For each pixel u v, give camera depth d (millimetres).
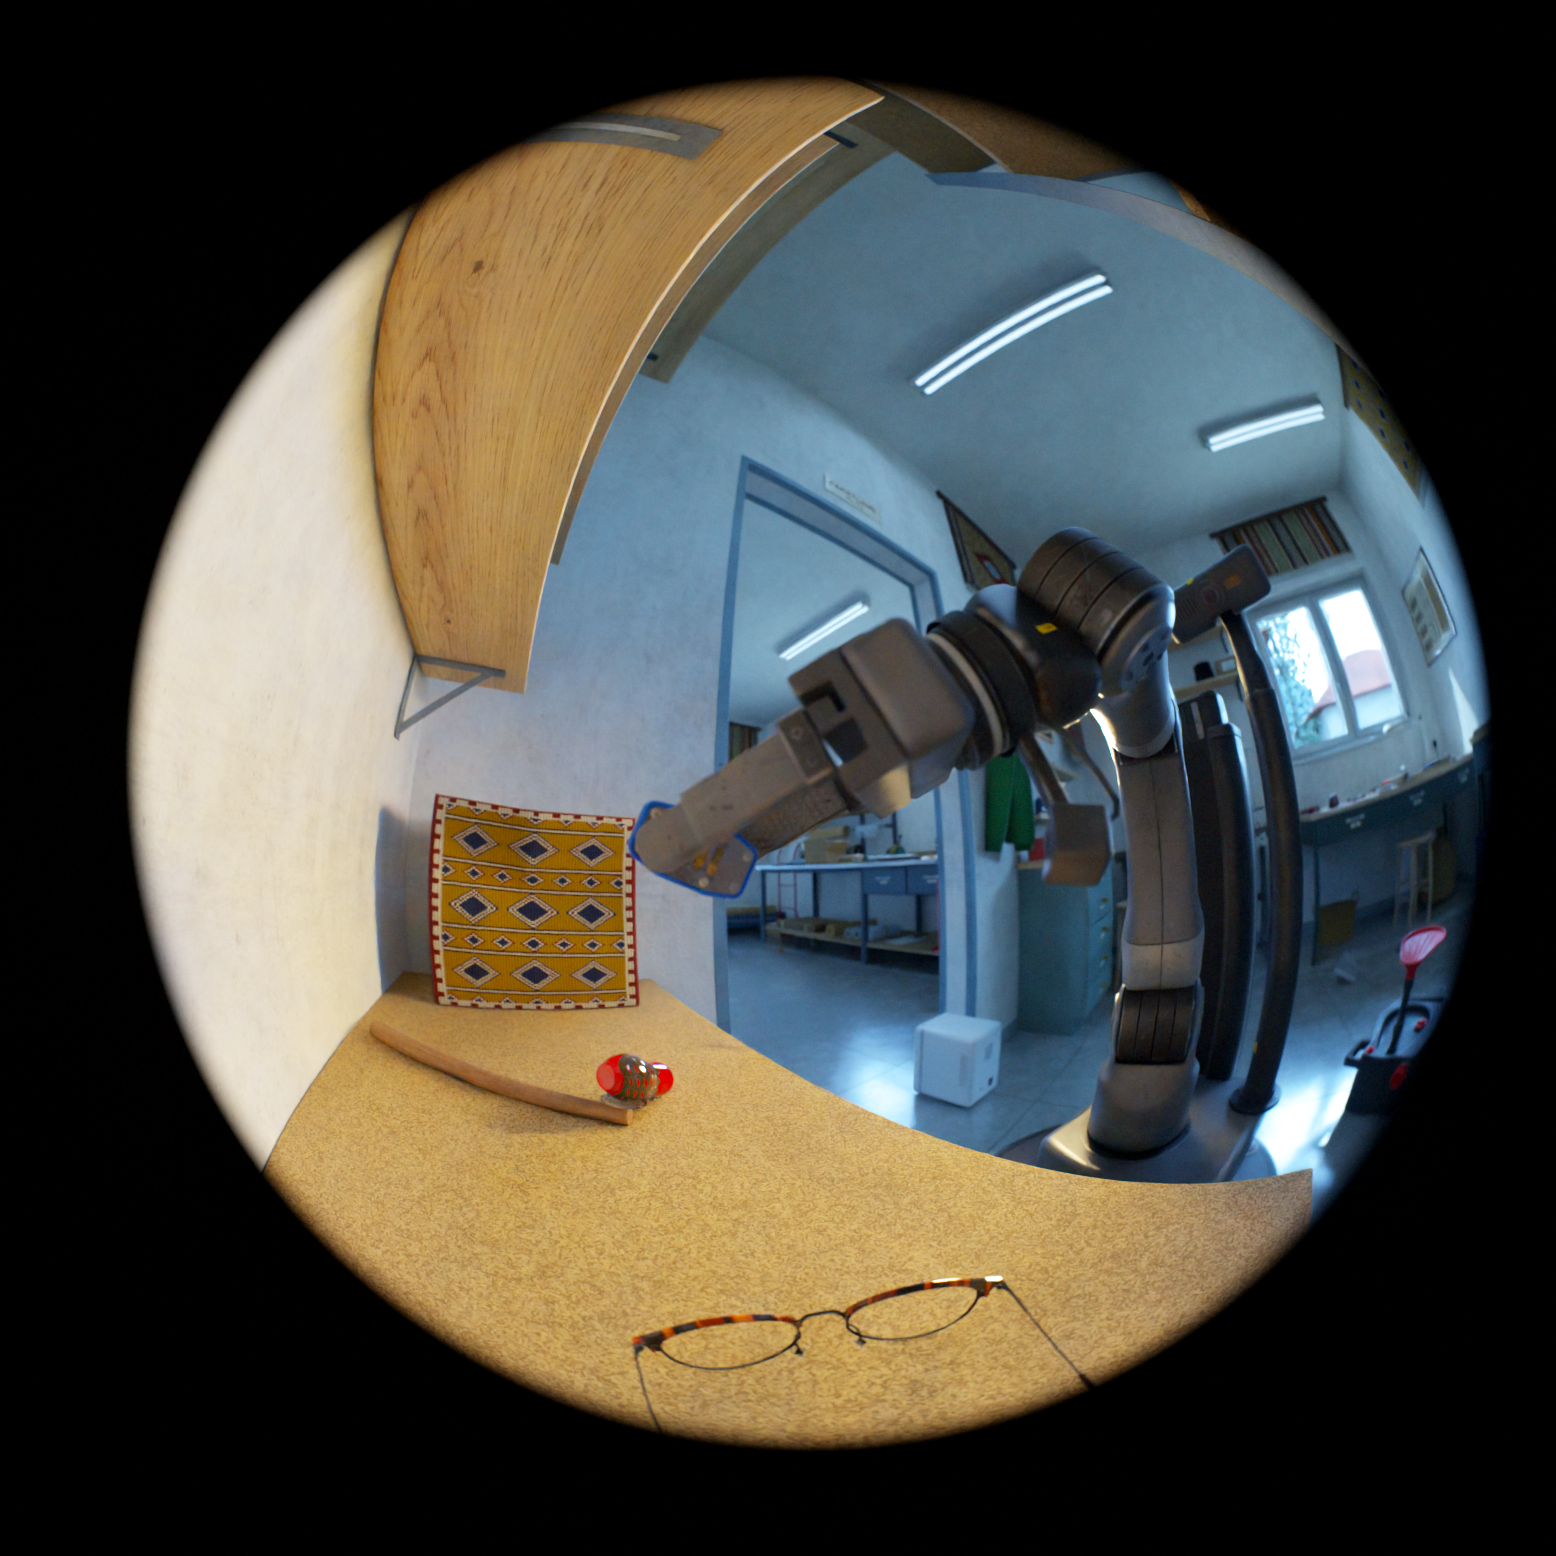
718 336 1229
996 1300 57
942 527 2046
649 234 77
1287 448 851
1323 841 930
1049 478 1986
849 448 1646
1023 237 552
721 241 184
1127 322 783
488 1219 77
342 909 231
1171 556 2247
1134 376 1082
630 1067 249
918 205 518
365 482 149
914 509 1879
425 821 525
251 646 75
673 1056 369
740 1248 113
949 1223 124
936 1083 1090
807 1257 108
